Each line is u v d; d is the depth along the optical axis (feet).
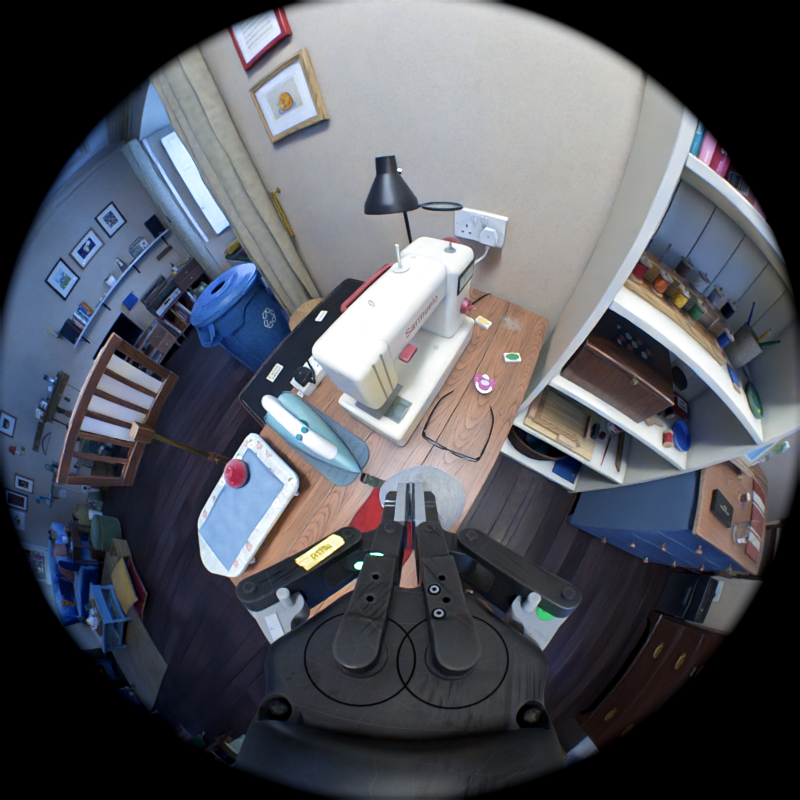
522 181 1.101
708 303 0.488
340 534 0.283
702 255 0.432
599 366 1.262
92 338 3.499
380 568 0.212
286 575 0.199
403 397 1.527
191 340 7.024
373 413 1.505
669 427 1.208
